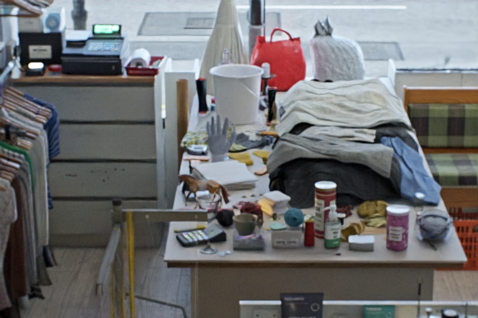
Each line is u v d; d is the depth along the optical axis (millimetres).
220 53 7226
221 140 5886
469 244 6828
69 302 6465
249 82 6509
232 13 7202
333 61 7431
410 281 4876
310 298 4262
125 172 7022
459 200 6874
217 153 5898
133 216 3440
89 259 7020
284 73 7303
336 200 5368
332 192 4973
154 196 7064
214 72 6643
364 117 6069
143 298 3516
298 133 5995
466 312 3932
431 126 7221
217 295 4897
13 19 7124
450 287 6652
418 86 7433
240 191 5579
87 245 7190
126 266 6923
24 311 6360
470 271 6859
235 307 4911
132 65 6909
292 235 4913
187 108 7296
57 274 6816
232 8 7197
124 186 7047
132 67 6874
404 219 4871
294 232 4910
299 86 6691
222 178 5628
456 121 7211
